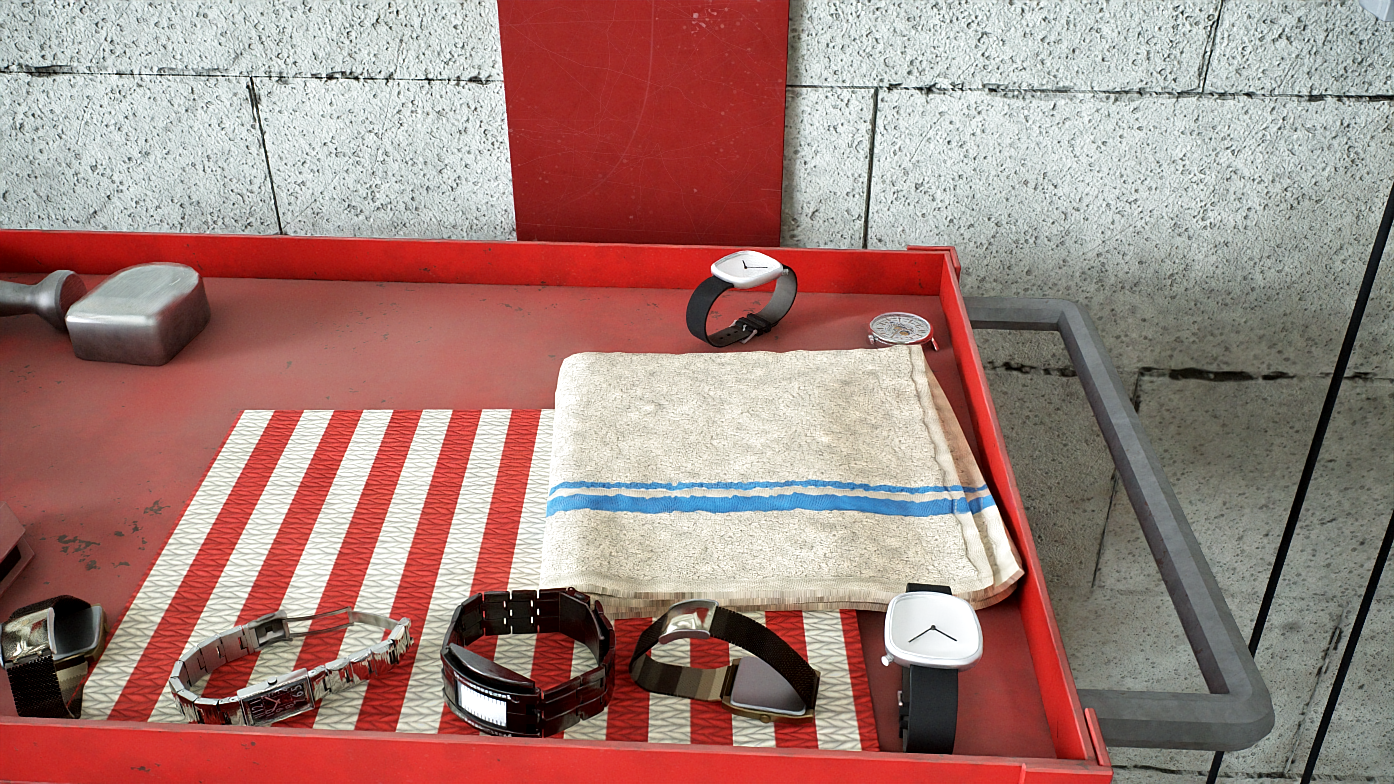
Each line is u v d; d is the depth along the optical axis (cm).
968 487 61.2
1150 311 93.8
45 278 76.3
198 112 89.1
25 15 85.9
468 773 45.2
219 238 82.8
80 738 45.3
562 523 57.0
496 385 72.2
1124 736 47.5
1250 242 90.5
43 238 83.4
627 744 44.3
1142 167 87.9
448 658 47.7
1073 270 92.3
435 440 66.4
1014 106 86.0
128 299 73.5
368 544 58.6
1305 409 97.6
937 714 45.1
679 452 62.6
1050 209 89.9
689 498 59.2
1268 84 84.2
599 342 76.7
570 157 88.7
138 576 57.2
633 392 67.6
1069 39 83.3
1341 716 114.9
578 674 51.2
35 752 45.8
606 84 85.7
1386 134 85.8
